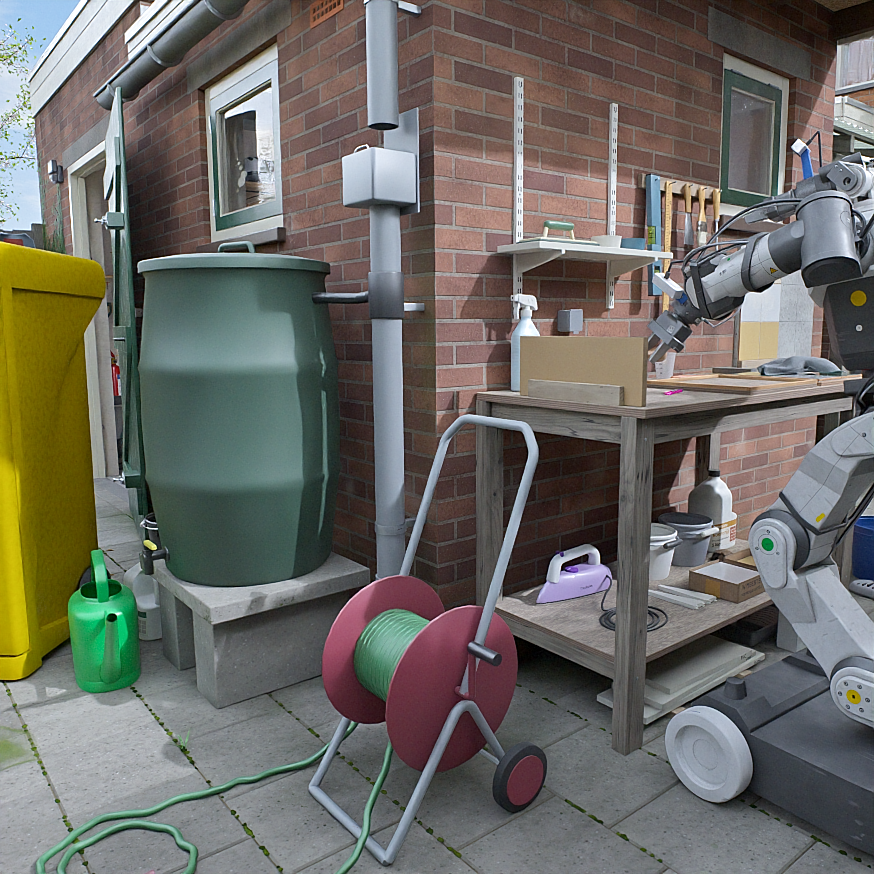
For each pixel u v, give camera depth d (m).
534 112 2.158
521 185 2.140
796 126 3.072
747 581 2.200
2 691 2.175
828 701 1.739
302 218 2.534
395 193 1.877
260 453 2.008
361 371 2.336
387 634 1.642
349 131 2.259
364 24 2.145
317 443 2.121
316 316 2.115
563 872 1.438
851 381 1.522
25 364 2.269
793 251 1.398
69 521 2.552
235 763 1.813
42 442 2.360
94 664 2.146
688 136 2.622
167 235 3.573
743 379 2.364
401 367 1.999
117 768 1.792
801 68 3.044
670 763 1.791
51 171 5.011
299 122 2.489
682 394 2.016
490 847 1.511
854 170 1.485
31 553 2.272
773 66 2.911
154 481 2.083
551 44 2.170
